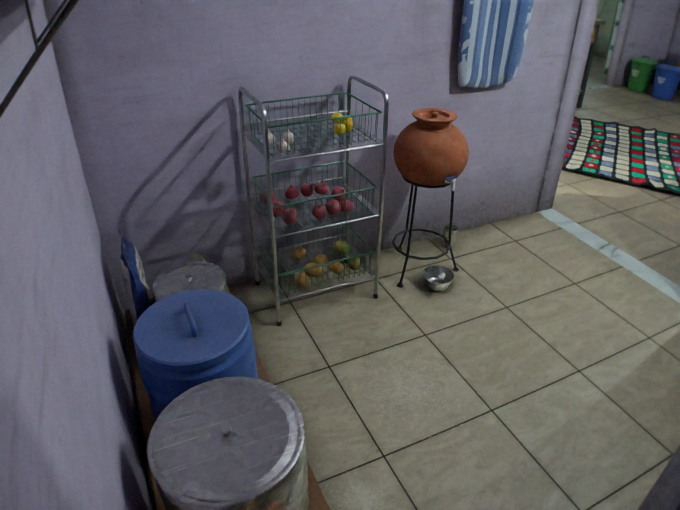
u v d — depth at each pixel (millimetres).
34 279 632
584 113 4425
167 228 1875
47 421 532
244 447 937
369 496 1326
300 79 1812
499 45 2063
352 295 2093
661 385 1658
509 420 1545
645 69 5052
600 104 4711
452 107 2164
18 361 483
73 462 595
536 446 1461
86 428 733
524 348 1826
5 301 487
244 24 1632
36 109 924
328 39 1780
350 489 1344
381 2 1794
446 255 2363
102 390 977
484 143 2345
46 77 1155
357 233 2081
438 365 1752
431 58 1999
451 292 2117
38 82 1012
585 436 1487
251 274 2146
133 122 1634
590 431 1503
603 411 1569
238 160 1865
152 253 1898
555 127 2493
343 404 1601
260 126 1836
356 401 1612
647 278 2213
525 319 1967
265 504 877
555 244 2459
